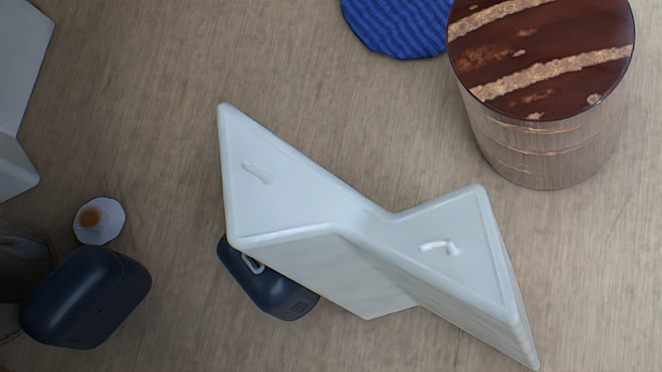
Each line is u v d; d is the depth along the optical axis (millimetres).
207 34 524
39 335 421
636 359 461
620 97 411
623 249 479
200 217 490
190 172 498
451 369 461
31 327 420
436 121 504
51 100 513
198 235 487
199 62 519
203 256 483
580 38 388
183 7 530
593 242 481
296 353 466
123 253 485
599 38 389
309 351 466
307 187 300
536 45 386
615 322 467
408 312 471
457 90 510
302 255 317
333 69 516
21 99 506
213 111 509
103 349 469
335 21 526
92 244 439
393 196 491
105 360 467
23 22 500
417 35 515
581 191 490
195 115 509
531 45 386
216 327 471
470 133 502
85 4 532
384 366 463
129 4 531
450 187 492
